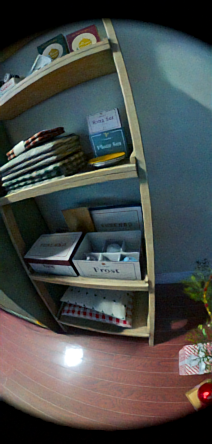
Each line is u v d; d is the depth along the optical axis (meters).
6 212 0.514
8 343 0.723
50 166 0.386
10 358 0.626
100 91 0.414
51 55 0.292
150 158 0.534
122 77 0.240
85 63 0.257
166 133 0.463
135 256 0.521
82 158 0.502
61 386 0.492
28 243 0.692
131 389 0.450
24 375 0.535
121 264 0.445
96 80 0.389
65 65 0.242
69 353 0.666
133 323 0.646
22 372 0.551
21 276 0.619
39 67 0.275
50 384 0.500
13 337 0.767
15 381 0.491
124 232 0.567
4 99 0.304
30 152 0.377
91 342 0.714
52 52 0.285
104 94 0.420
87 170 0.450
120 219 0.619
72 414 0.352
